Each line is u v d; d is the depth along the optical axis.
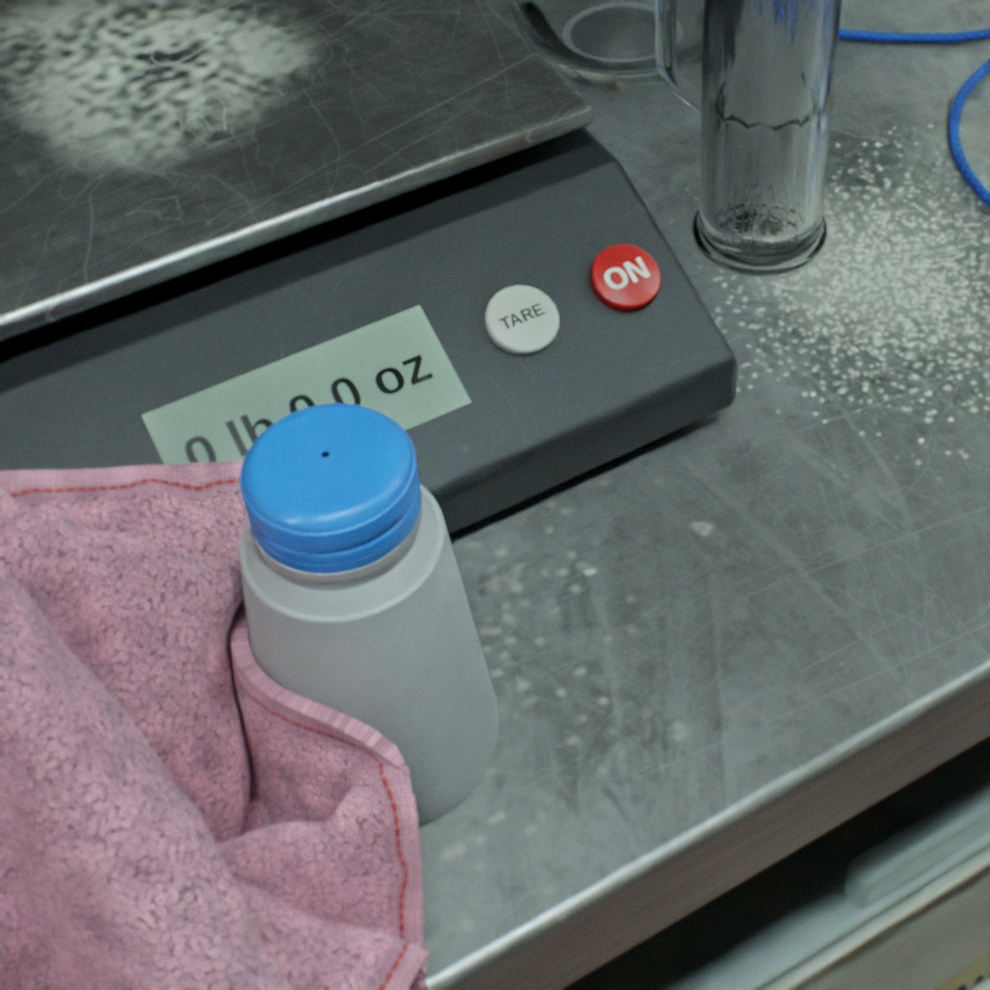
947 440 0.490
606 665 0.432
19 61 0.514
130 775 0.298
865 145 0.600
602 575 0.454
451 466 0.447
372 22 0.528
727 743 0.413
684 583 0.451
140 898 0.295
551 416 0.460
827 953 0.588
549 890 0.385
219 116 0.490
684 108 0.620
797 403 0.502
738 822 0.400
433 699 0.373
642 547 0.461
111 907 0.295
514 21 0.667
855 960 0.629
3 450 0.423
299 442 0.344
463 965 0.372
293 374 0.448
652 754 0.411
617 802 0.402
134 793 0.297
